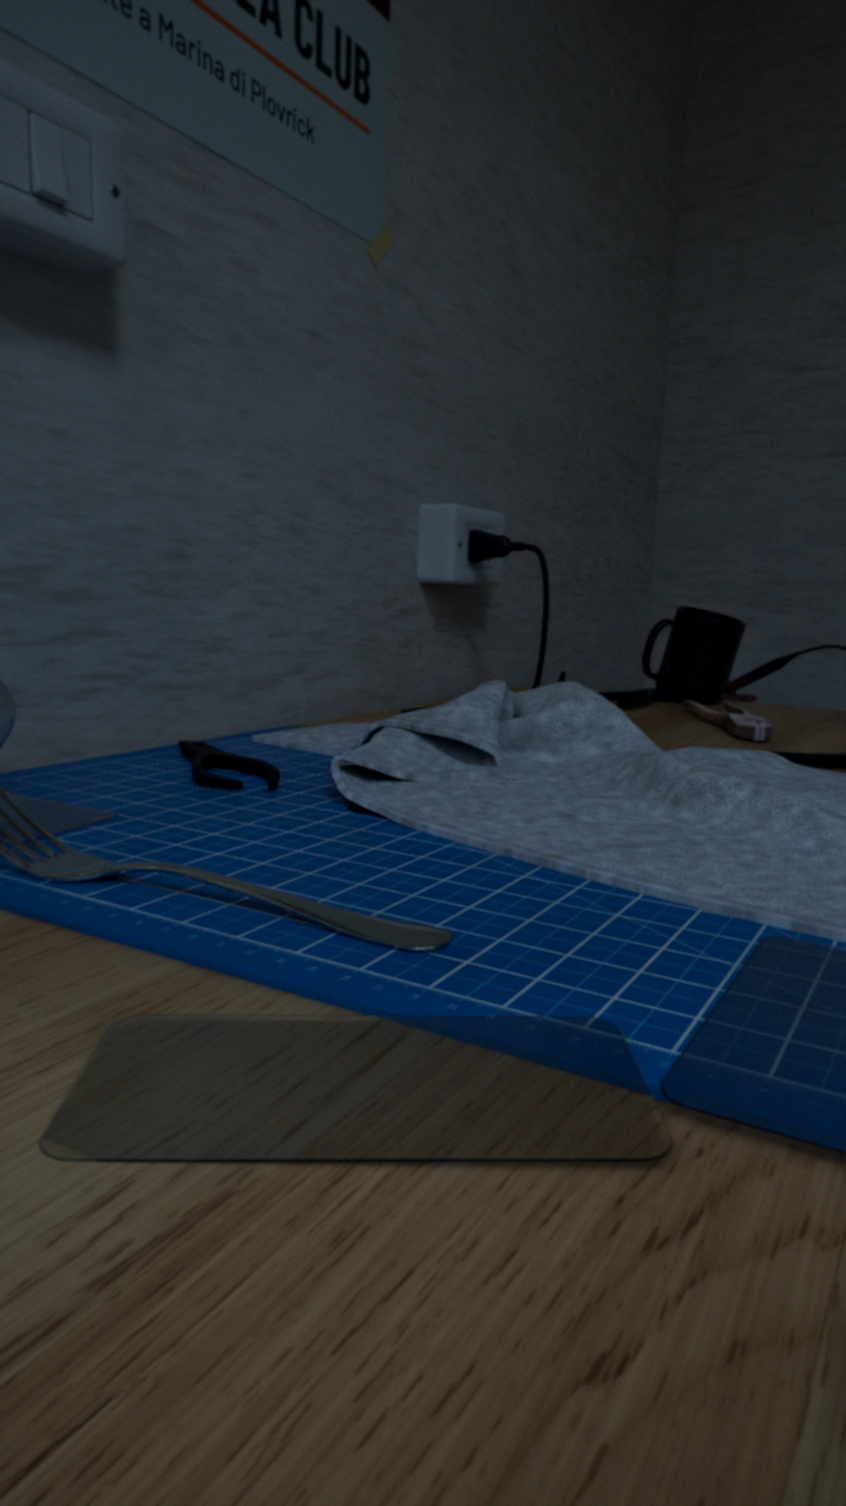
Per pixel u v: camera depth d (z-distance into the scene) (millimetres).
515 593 1301
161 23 686
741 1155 224
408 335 1005
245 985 308
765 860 449
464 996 299
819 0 1547
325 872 421
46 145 570
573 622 1493
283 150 809
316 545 913
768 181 1617
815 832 473
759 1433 150
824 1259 190
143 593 735
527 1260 187
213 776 574
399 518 1032
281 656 887
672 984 314
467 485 1152
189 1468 140
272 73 788
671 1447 147
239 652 837
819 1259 190
